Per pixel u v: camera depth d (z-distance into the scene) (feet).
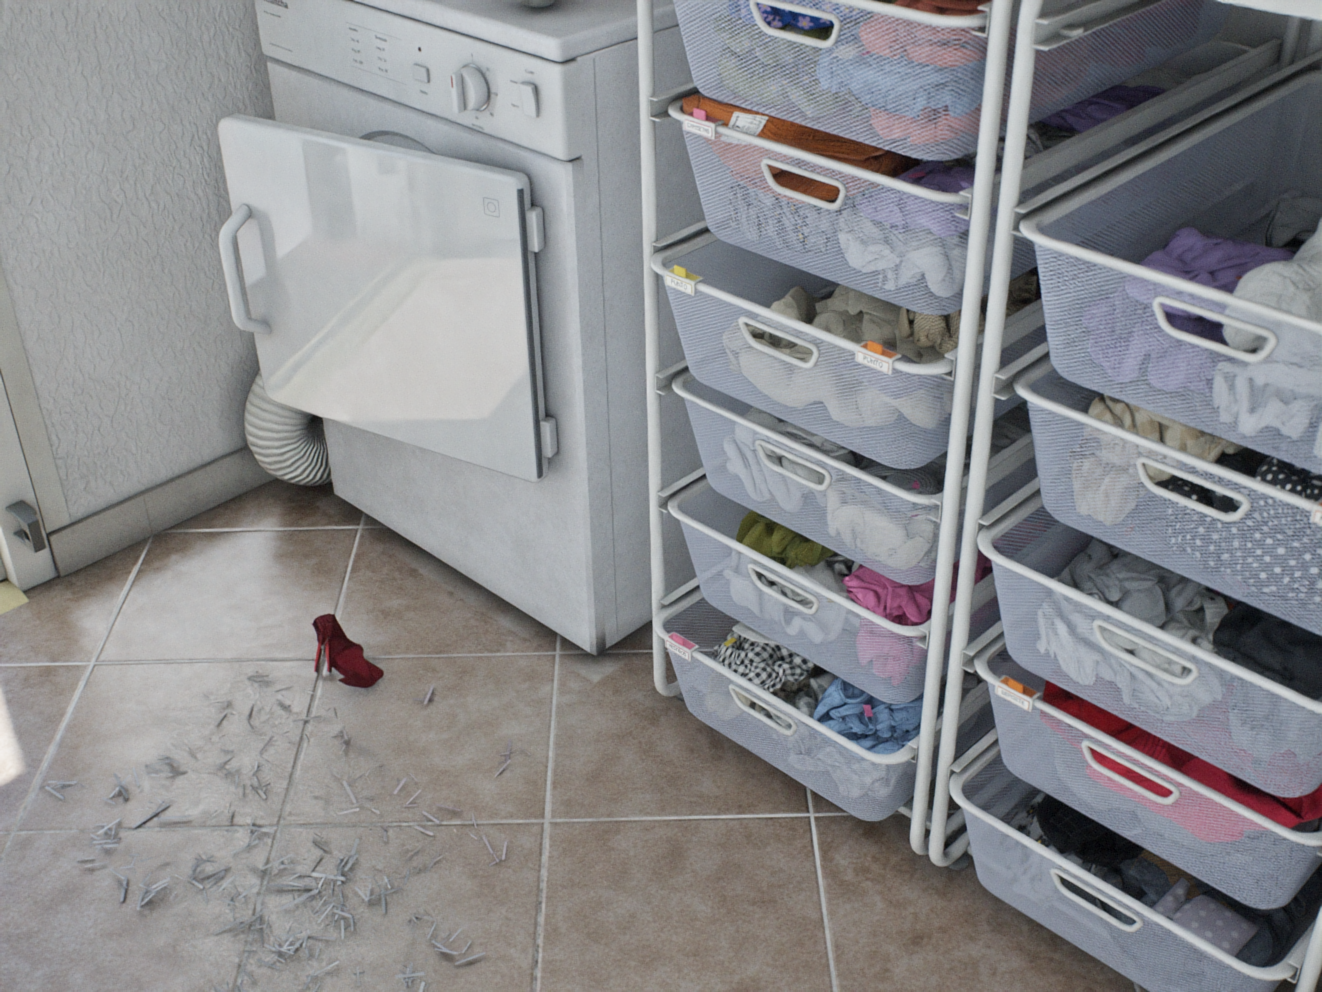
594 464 6.301
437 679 6.771
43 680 6.808
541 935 5.554
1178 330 4.013
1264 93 5.105
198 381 7.655
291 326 6.650
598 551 6.537
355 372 6.583
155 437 7.594
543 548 6.721
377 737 6.459
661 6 5.644
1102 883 4.944
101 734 6.502
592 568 6.550
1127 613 4.712
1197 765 4.971
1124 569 4.789
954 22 4.083
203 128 7.156
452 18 5.665
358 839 5.912
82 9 6.535
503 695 6.674
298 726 6.525
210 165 7.255
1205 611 4.830
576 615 6.751
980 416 4.616
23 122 6.531
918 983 5.349
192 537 7.735
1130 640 4.709
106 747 6.433
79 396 7.206
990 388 4.558
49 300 6.918
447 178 5.791
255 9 7.123
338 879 5.775
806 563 5.896
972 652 5.072
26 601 7.300
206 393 7.716
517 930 5.575
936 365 4.636
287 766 6.319
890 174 5.464
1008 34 4.060
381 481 7.519
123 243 7.078
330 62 6.349
